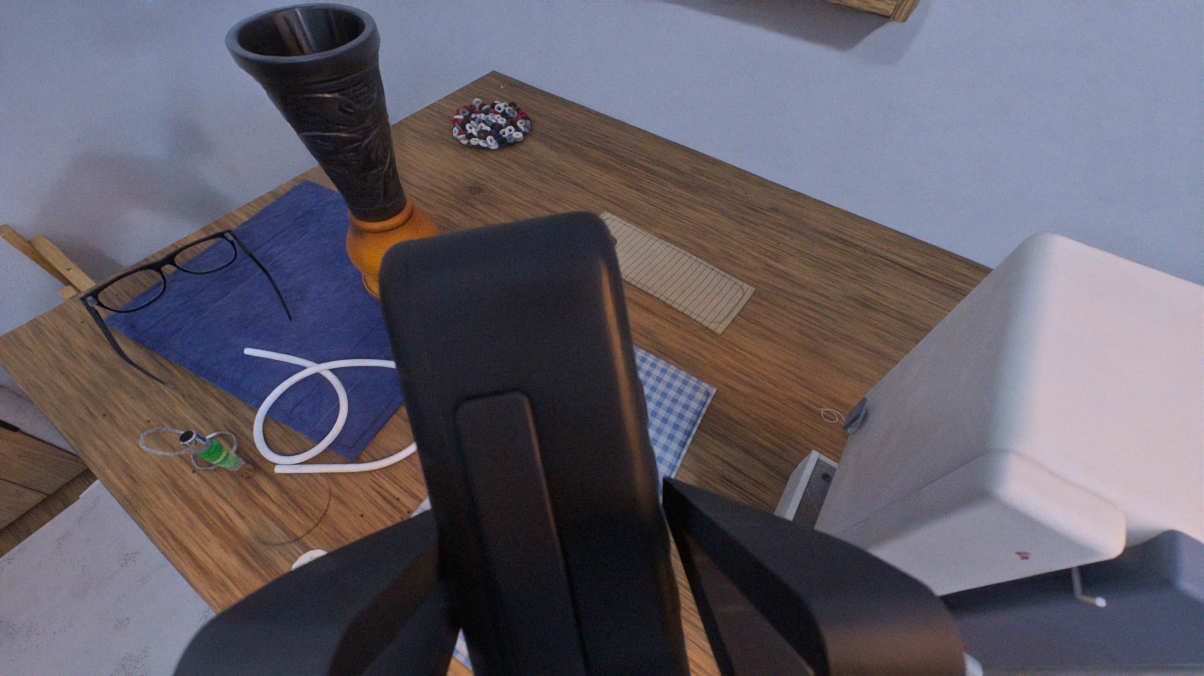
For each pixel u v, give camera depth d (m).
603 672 0.097
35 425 0.985
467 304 0.085
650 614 0.096
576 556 0.093
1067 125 0.460
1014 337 0.148
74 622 0.487
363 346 0.473
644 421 0.094
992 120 0.491
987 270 0.579
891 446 0.194
